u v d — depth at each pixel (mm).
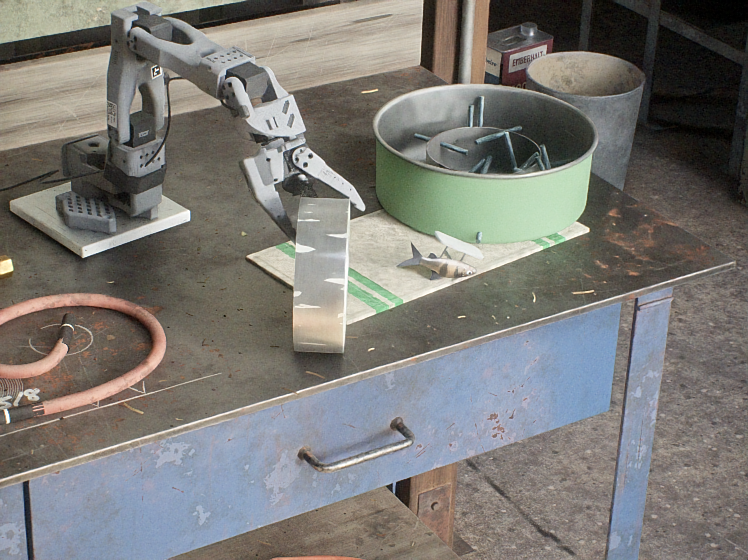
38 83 2136
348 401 1831
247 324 1814
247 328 1808
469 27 2435
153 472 1733
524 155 2095
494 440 1974
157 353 1736
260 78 1749
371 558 2528
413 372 1863
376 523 2600
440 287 1892
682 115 4488
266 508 1833
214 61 1751
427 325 1826
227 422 1756
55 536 1702
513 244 1978
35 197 2008
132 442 1628
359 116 2277
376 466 1893
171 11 2216
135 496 1734
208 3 2240
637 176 4168
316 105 2303
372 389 1842
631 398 2056
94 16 2163
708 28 4180
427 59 2465
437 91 2134
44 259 1918
